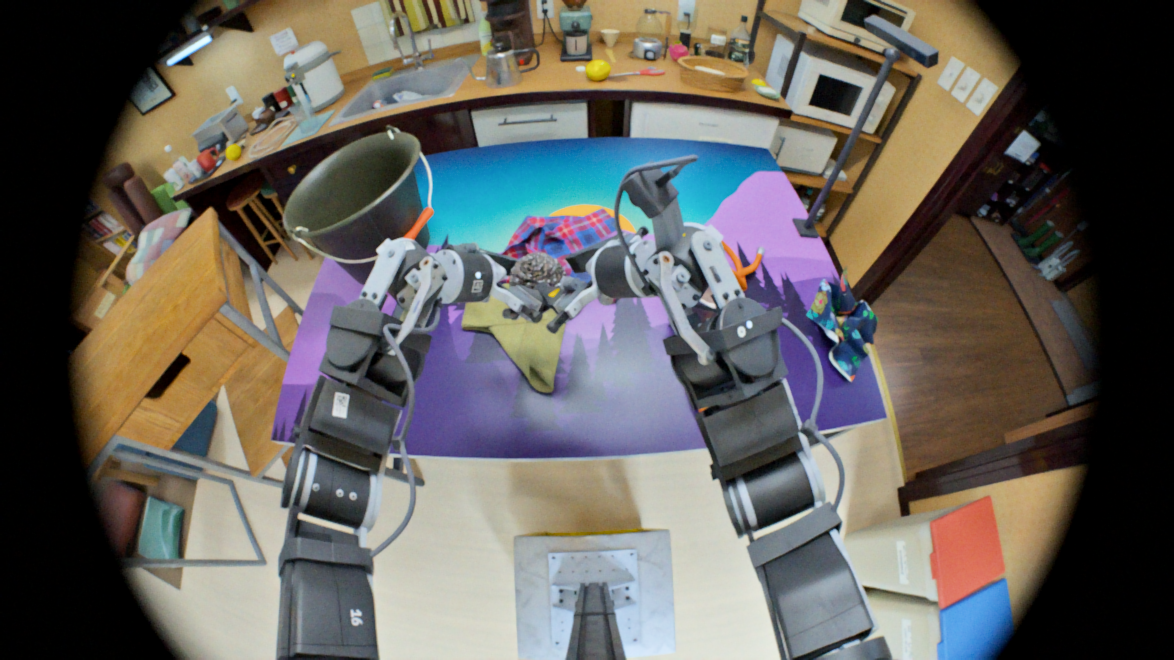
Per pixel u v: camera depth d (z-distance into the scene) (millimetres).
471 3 1042
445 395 617
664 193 269
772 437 253
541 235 749
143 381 409
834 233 1690
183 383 497
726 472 278
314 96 1056
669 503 1226
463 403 610
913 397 1353
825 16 784
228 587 945
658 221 277
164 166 1298
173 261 564
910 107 927
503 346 643
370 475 271
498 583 1093
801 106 1080
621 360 643
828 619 147
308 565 169
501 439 581
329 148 1092
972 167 733
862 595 157
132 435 413
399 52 1121
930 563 605
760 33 1134
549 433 585
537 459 572
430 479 1271
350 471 256
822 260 753
